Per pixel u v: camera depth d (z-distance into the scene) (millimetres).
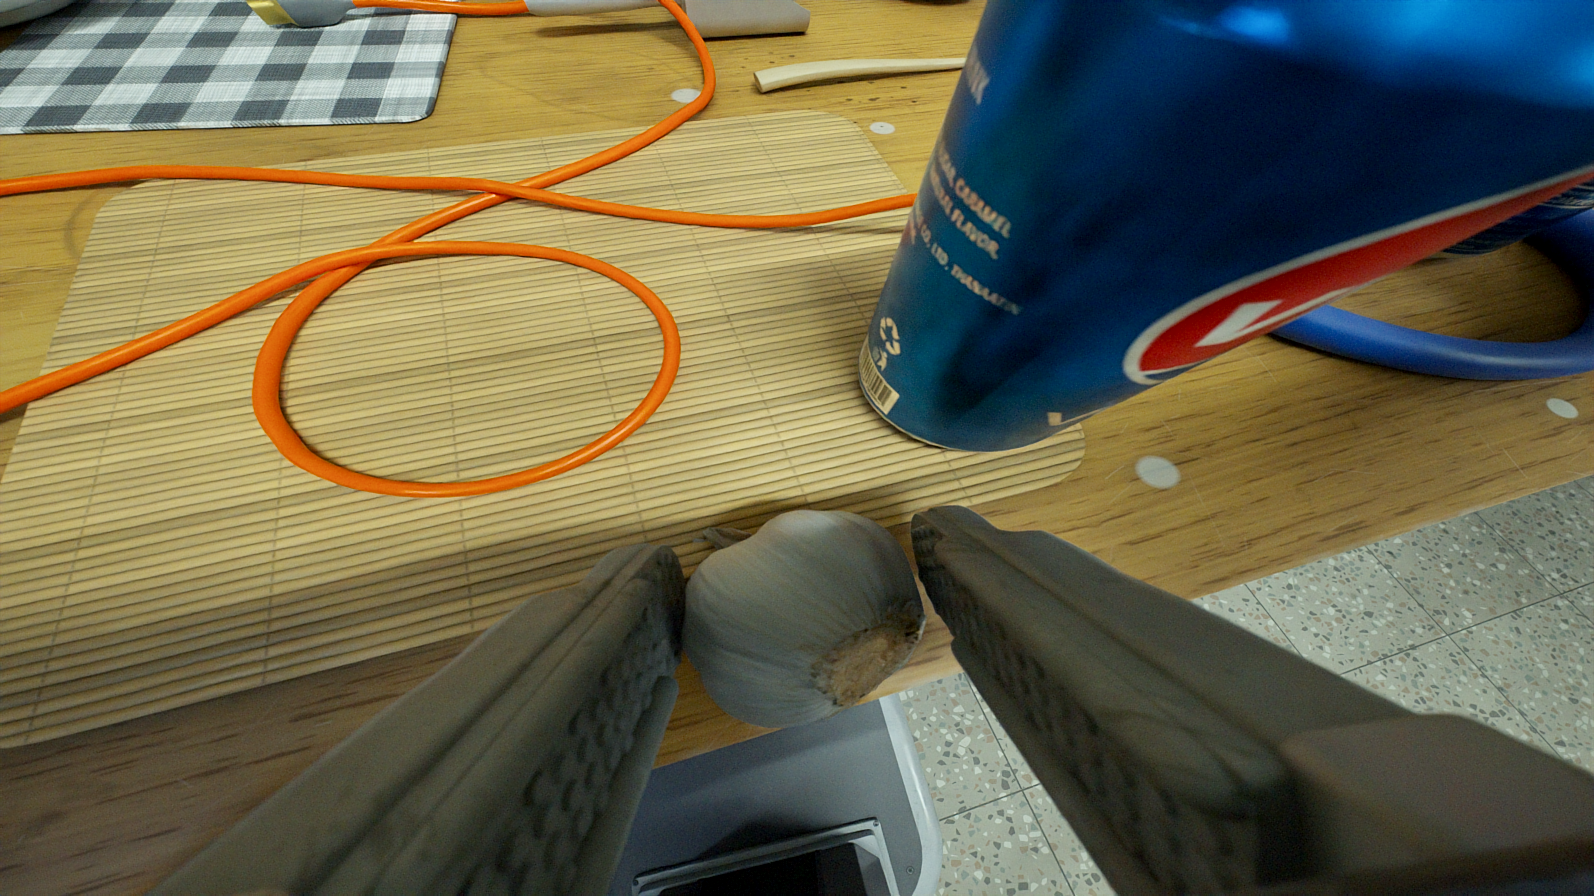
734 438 131
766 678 73
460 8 228
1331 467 140
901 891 489
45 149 176
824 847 488
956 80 227
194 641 102
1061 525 128
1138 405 147
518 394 134
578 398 134
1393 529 132
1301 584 894
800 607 74
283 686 103
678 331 146
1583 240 178
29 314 143
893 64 218
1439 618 877
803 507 122
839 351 146
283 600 107
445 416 130
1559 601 902
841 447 131
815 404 137
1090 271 53
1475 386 156
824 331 149
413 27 223
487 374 136
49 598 105
